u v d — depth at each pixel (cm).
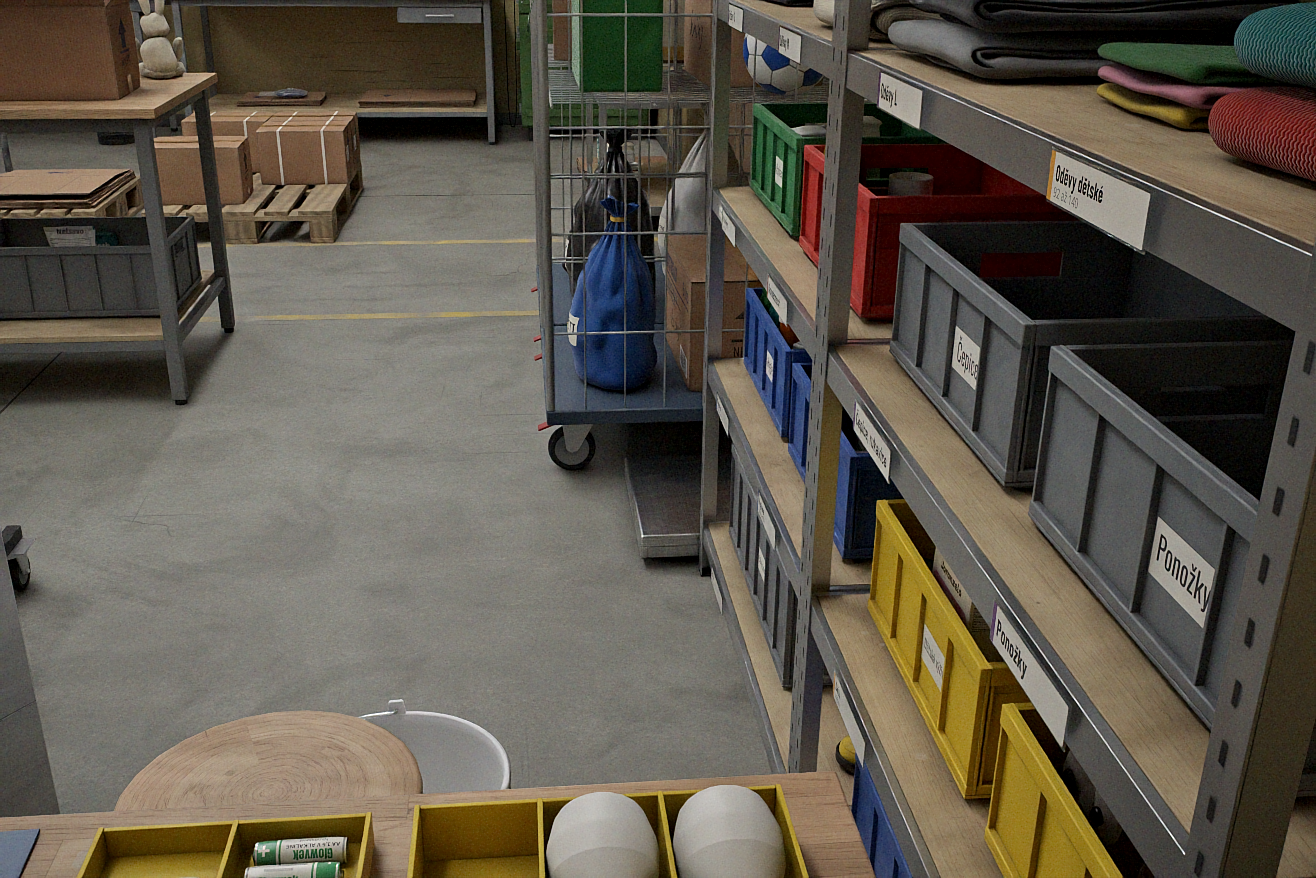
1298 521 62.8
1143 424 93.0
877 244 166.7
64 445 349.9
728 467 321.1
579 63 312.2
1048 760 114.7
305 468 337.4
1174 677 89.6
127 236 412.6
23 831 72.7
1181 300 143.6
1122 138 92.1
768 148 233.8
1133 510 96.6
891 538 158.8
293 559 290.5
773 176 228.4
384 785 129.4
